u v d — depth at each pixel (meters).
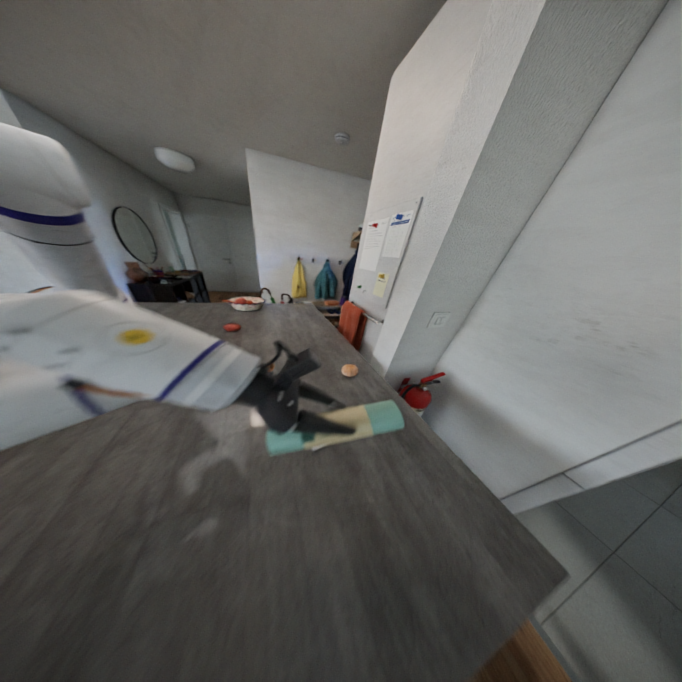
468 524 0.362
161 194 3.086
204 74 0.971
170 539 0.307
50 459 0.395
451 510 0.380
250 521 0.336
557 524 0.944
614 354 0.468
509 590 0.292
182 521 0.328
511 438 0.692
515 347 0.658
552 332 0.568
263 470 0.415
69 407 0.205
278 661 0.224
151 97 1.170
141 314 0.191
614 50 0.400
